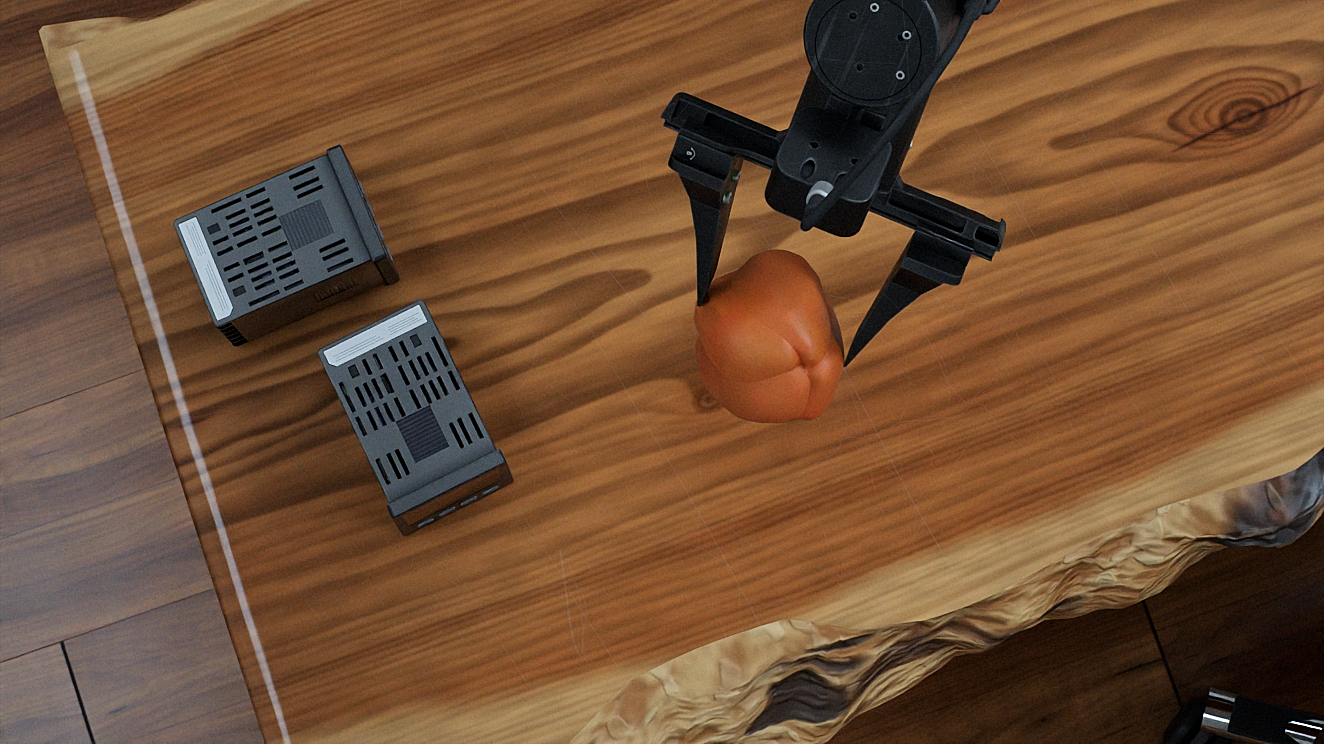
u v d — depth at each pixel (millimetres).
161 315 1900
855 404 1889
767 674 1873
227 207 1841
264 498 1881
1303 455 1882
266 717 1859
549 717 1859
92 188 1914
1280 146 1914
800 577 1872
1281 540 1884
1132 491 1879
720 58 1925
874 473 1882
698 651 1865
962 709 2620
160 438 2662
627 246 1906
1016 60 1924
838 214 1439
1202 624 2631
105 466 2658
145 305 1901
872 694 1899
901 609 1868
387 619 1869
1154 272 1901
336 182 1842
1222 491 1879
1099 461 1882
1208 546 1901
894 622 1867
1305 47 1924
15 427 2664
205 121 1920
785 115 1919
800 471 1882
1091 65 1923
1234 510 1880
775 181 1441
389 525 1878
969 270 1902
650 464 1884
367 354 1826
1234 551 2641
